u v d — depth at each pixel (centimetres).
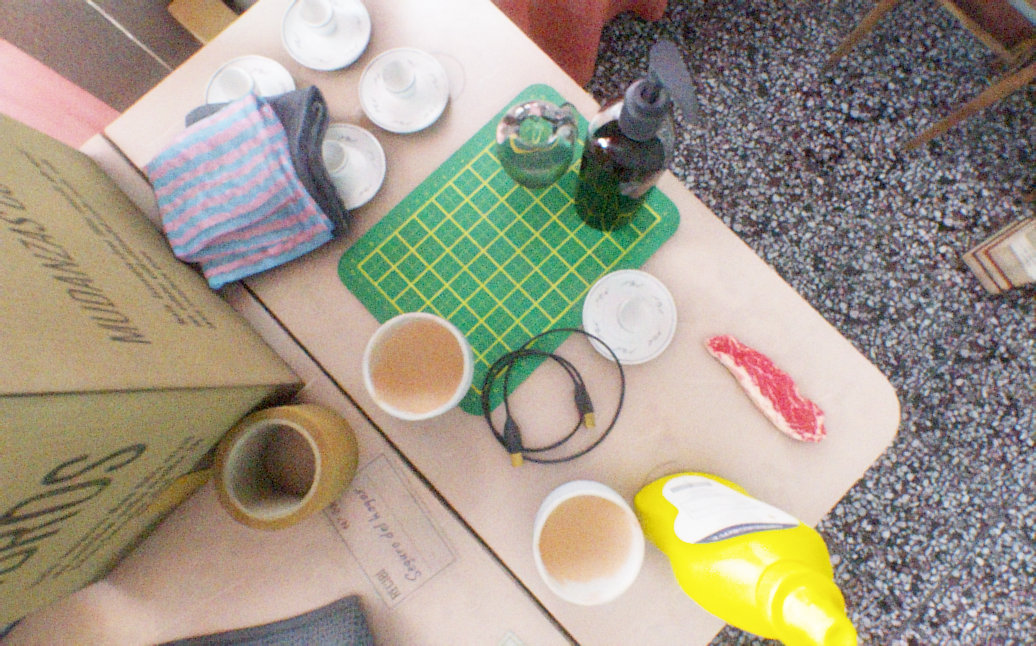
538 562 29.8
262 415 32.6
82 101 44.5
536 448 37.0
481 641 35.5
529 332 38.0
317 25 37.9
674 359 38.1
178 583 35.9
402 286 38.3
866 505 109.4
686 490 32.6
